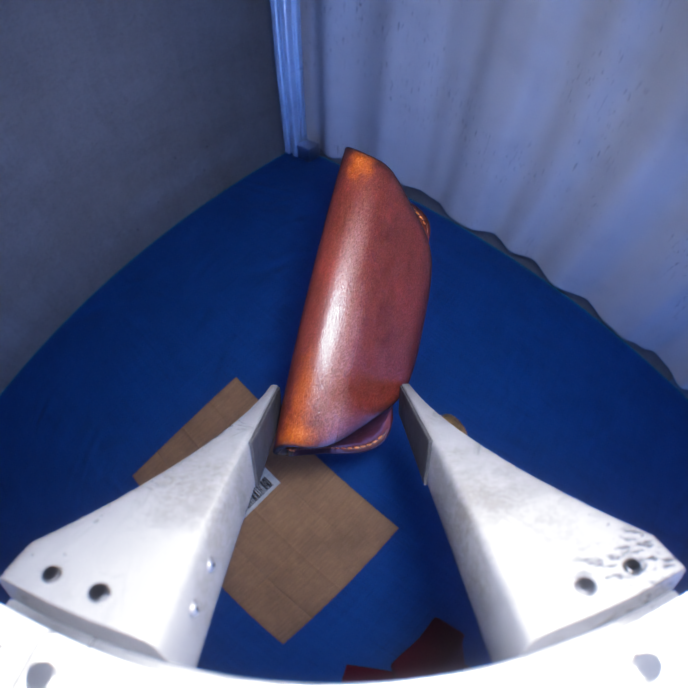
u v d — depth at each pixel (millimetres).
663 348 470
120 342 482
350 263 135
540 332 505
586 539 50
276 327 500
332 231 137
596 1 196
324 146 705
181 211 852
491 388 459
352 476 402
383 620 314
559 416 437
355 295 135
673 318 407
